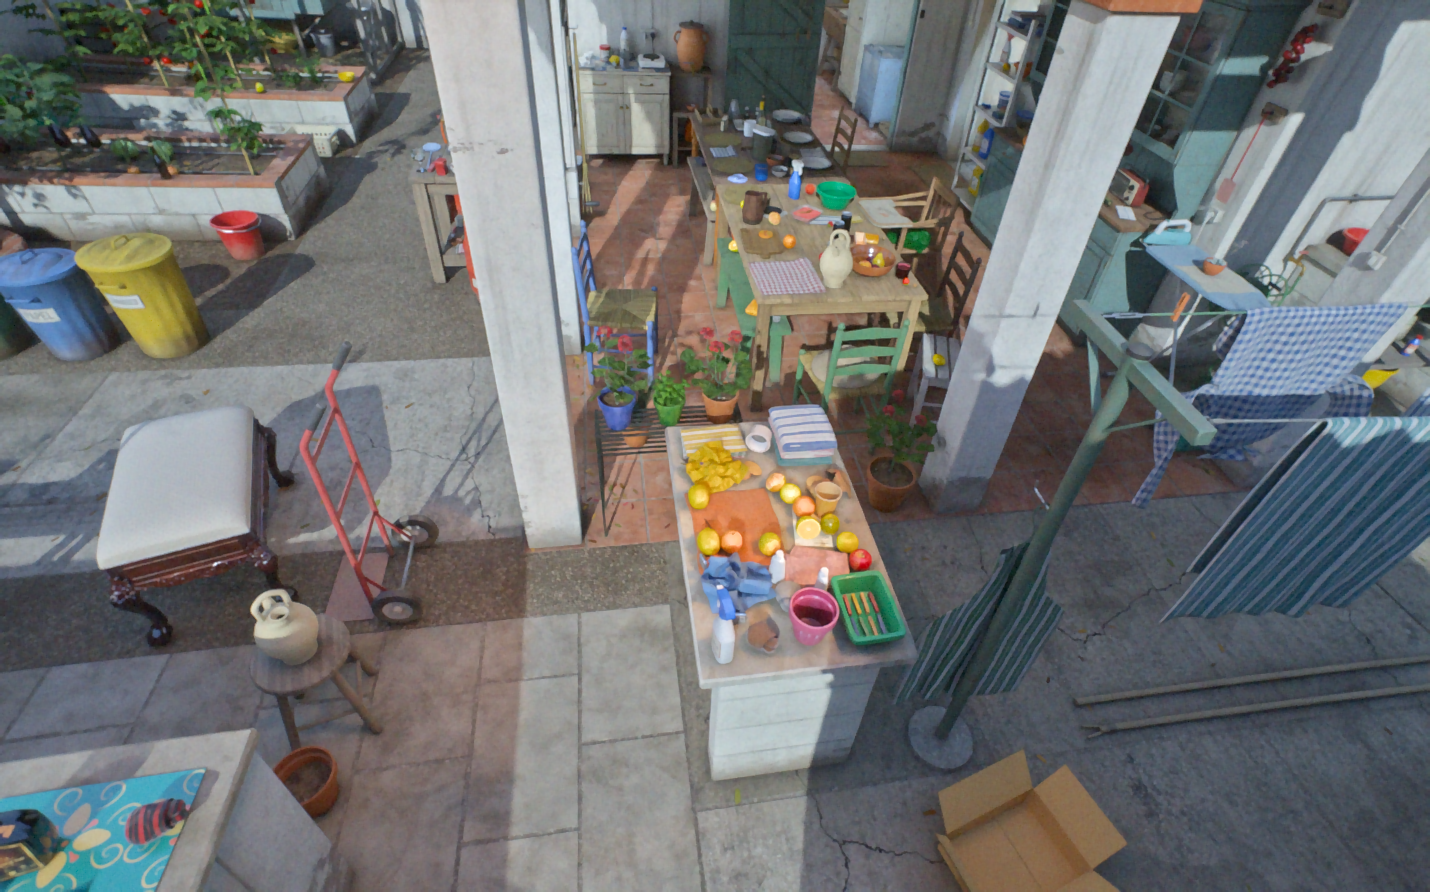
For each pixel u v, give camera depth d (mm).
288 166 5328
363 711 2528
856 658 2065
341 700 2703
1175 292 4567
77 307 3984
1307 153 3904
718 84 6930
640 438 3320
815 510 2479
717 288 5184
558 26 4725
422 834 2371
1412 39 3584
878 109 8054
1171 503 3797
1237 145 4064
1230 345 1897
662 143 6771
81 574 3055
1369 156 3983
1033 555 1990
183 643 2840
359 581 2822
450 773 2524
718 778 2548
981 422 3248
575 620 3031
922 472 3750
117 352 4213
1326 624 3257
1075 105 2355
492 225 2286
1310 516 1708
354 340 4453
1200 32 4012
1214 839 2517
